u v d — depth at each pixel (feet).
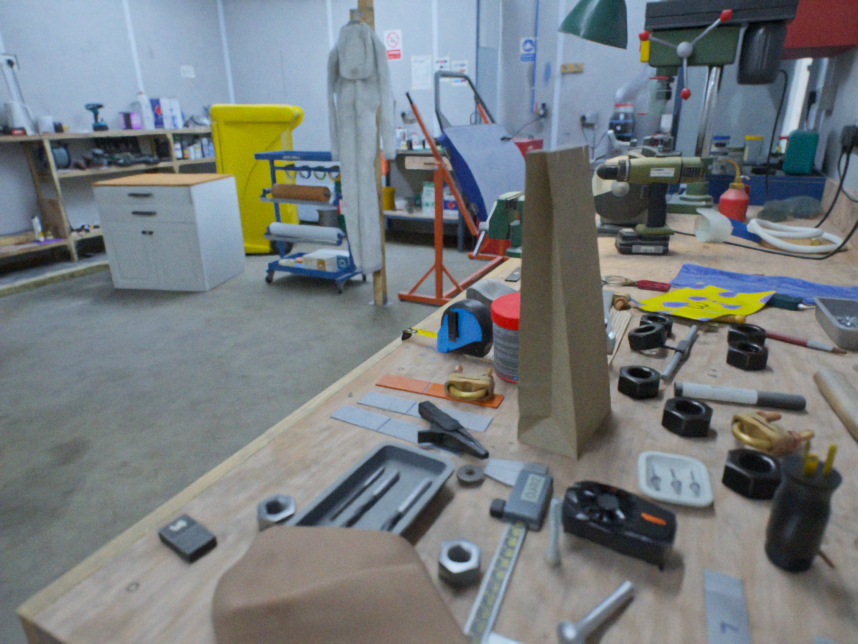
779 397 2.019
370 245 11.065
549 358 1.779
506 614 1.227
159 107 17.963
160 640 1.180
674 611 1.228
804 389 2.177
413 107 10.979
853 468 1.700
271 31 19.476
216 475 1.717
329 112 10.452
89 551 5.377
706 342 2.627
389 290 13.101
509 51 16.040
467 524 1.496
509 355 2.205
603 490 1.463
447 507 1.562
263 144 15.421
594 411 1.888
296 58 19.370
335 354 9.675
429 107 17.717
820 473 1.257
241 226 16.215
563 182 1.592
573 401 1.703
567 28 3.938
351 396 2.182
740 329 2.627
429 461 1.676
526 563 1.364
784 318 2.907
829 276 3.606
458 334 2.440
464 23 16.362
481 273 13.912
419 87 17.647
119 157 17.030
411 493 1.557
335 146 10.795
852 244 4.421
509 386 2.240
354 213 11.015
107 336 10.637
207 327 11.004
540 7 15.287
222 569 1.362
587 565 1.355
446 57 16.933
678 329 2.786
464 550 1.360
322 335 10.512
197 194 12.635
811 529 1.259
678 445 1.830
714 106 5.575
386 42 17.654
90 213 17.014
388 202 17.578
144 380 8.840
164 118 18.063
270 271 13.737
